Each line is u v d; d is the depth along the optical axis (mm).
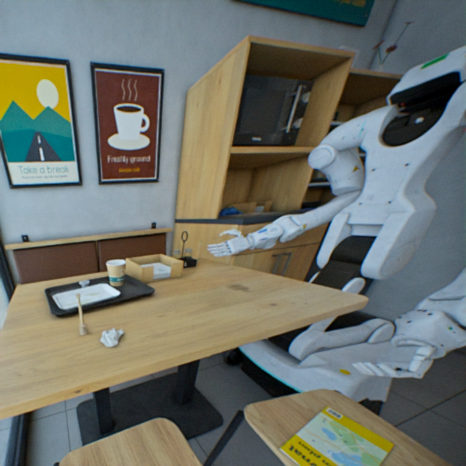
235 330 440
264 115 951
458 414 914
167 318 511
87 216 1264
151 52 1010
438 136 543
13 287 1281
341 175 807
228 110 910
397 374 457
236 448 855
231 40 1082
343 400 559
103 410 860
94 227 1306
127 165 1192
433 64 521
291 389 867
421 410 943
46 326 521
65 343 444
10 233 1183
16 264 1217
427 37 1162
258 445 860
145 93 1066
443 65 505
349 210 749
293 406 554
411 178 609
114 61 986
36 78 927
